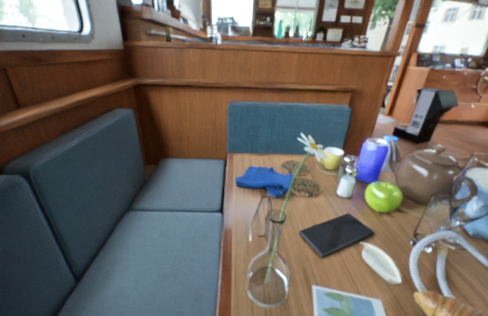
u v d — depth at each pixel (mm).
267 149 1294
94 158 747
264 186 595
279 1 5080
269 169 688
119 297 605
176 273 676
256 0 3538
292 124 1230
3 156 530
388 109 4368
